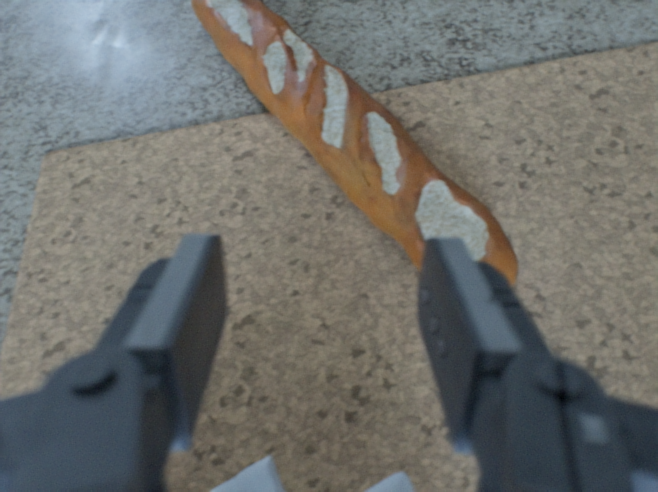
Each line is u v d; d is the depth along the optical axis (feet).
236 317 0.694
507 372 0.205
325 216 0.744
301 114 0.736
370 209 0.673
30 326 0.740
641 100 0.748
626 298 0.622
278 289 0.703
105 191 0.834
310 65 0.768
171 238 0.771
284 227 0.747
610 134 0.730
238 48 0.835
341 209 0.745
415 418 0.598
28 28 1.091
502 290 0.288
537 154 0.735
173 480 0.610
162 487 0.225
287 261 0.721
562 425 0.180
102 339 0.244
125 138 0.881
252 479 0.472
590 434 0.178
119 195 0.825
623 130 0.730
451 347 0.263
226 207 0.780
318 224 0.740
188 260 0.288
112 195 0.828
